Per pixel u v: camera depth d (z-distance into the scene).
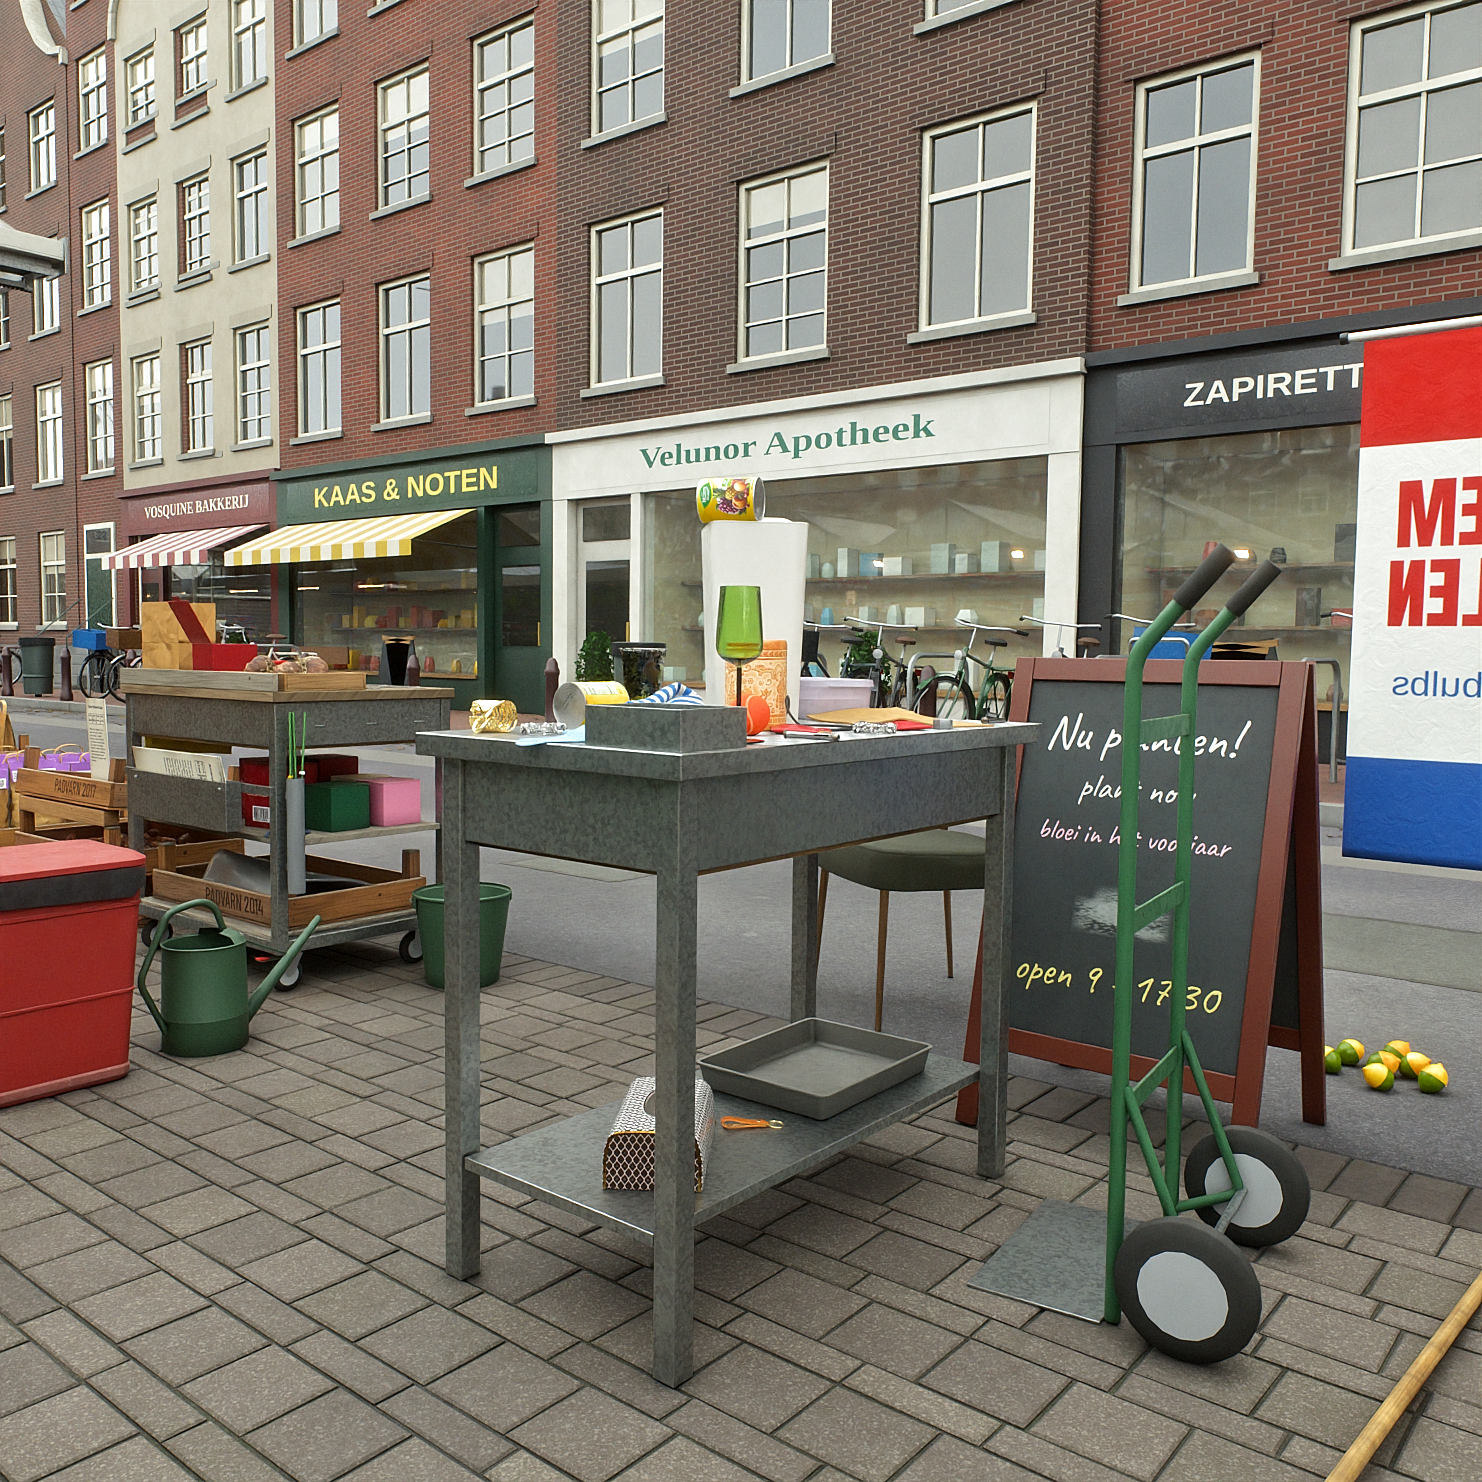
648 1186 1.871
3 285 5.901
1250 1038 2.364
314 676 3.617
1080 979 2.593
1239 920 2.422
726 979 3.847
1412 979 3.937
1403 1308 1.963
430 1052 3.134
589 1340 1.842
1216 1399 1.710
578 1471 1.544
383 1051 3.140
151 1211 2.238
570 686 2.049
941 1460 1.574
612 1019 3.425
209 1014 3.071
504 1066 3.029
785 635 2.200
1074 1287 1.995
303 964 3.971
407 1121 2.673
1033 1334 1.875
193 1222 2.197
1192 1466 1.567
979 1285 1.998
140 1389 1.703
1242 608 2.064
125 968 2.884
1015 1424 1.653
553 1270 2.042
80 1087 2.837
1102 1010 2.553
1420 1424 1.659
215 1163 2.446
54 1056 2.784
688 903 1.687
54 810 4.601
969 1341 1.845
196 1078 2.922
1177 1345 1.790
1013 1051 2.645
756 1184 1.907
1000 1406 1.687
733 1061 2.384
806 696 2.473
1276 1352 1.826
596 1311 1.917
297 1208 2.254
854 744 1.914
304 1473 1.535
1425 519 2.533
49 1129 2.611
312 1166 2.437
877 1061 2.461
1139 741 1.834
